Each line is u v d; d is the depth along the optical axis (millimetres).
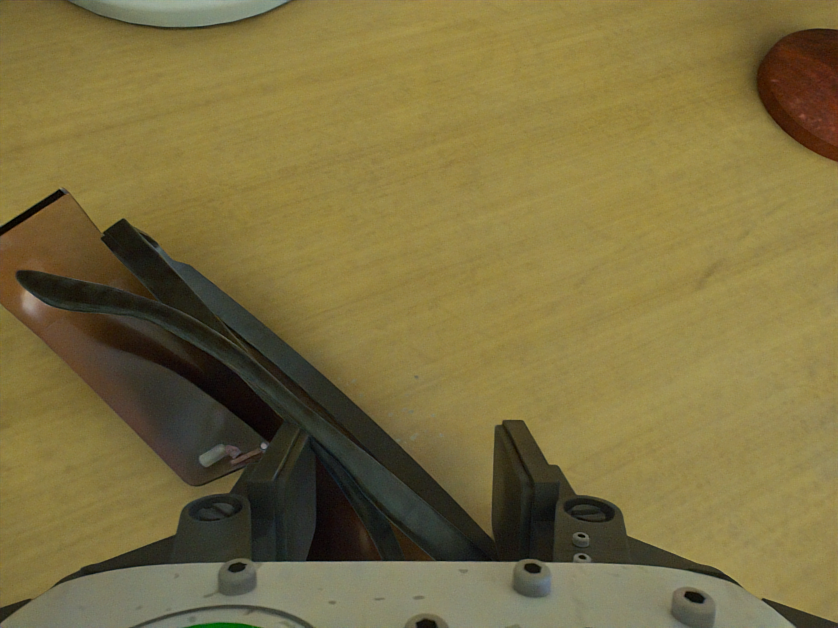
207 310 151
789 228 230
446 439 183
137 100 229
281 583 73
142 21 242
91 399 179
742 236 226
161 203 210
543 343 200
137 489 169
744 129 250
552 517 115
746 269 220
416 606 67
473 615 66
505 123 240
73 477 169
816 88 246
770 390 199
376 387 188
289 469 121
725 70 265
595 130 243
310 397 181
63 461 171
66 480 169
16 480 167
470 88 247
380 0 265
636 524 177
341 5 262
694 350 204
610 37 268
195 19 242
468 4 269
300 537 132
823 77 245
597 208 226
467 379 192
